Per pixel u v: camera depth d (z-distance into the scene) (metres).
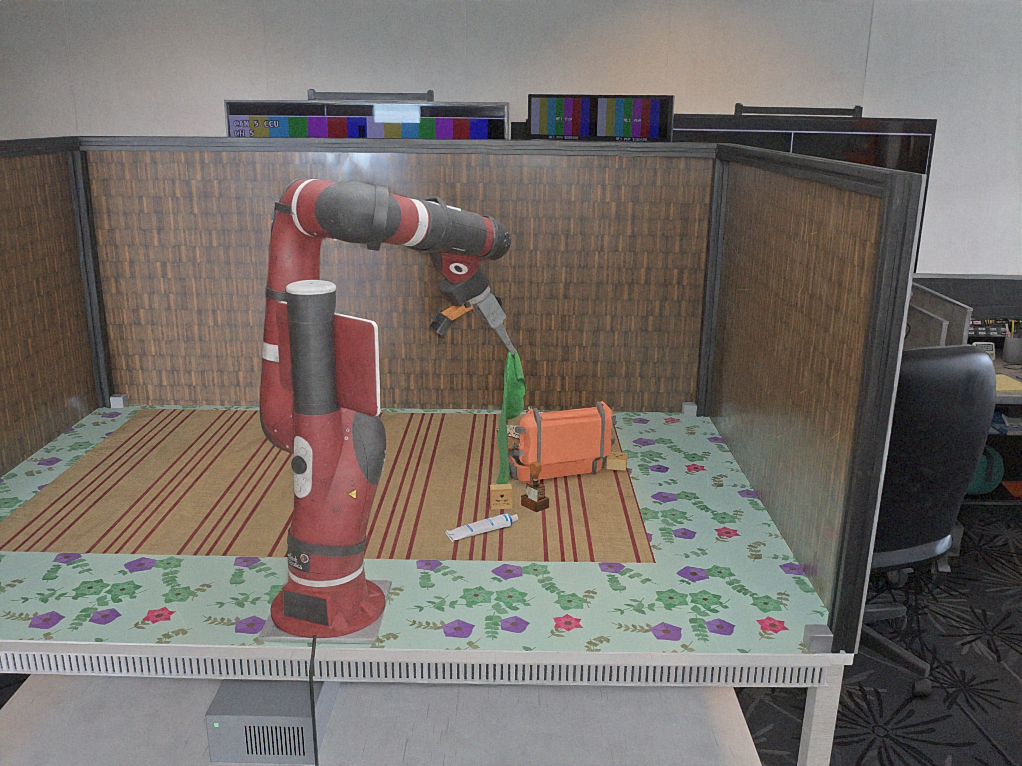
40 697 2.262
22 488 2.166
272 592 1.721
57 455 2.376
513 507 2.105
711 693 2.327
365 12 5.228
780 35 5.247
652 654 1.546
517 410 2.223
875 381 1.402
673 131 3.828
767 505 2.099
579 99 3.740
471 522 2.026
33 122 5.421
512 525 2.014
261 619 1.629
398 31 5.258
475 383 2.766
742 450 2.340
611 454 2.341
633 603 1.702
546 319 2.706
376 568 1.818
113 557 1.843
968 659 2.877
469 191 2.596
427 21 5.241
